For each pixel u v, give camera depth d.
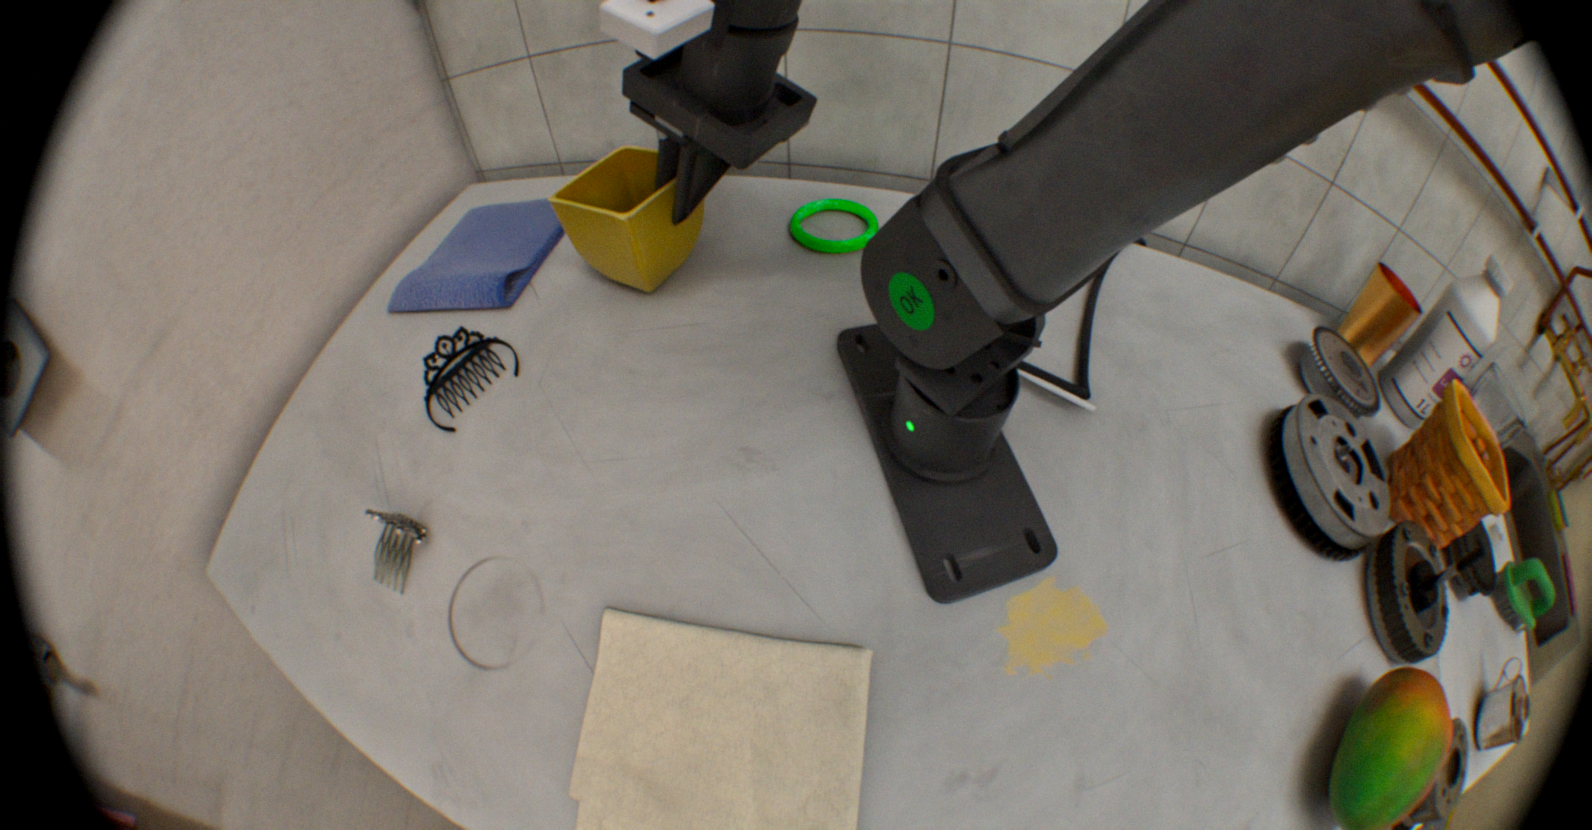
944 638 0.234
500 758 0.189
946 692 0.218
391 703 0.195
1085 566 0.252
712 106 0.247
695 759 0.196
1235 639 0.215
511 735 0.197
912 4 0.332
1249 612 0.224
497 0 0.346
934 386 0.226
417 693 0.202
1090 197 0.115
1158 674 0.212
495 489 0.280
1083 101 0.100
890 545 0.263
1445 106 0.129
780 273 0.388
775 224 0.428
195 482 0.217
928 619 0.240
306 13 0.199
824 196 0.456
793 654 0.221
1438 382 0.241
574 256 0.412
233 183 0.208
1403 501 0.227
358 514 0.263
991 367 0.236
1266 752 0.170
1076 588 0.244
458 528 0.263
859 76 0.401
